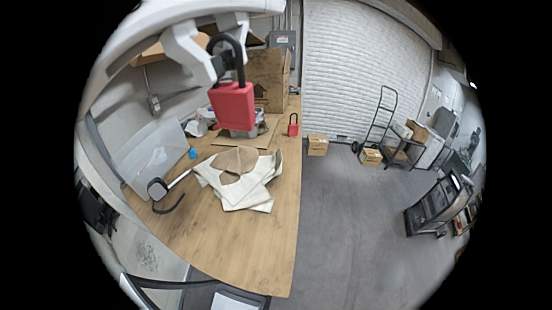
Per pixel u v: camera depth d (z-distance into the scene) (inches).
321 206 43.61
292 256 5.92
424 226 17.53
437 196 15.97
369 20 23.45
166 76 14.74
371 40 31.94
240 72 2.71
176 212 7.46
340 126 70.14
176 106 20.47
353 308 10.58
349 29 32.09
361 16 23.62
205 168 11.38
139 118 11.39
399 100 47.53
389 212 36.33
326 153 69.60
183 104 22.53
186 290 13.59
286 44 43.70
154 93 13.36
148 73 9.97
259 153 13.97
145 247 18.74
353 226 35.39
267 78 19.43
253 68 18.22
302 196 47.65
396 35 21.83
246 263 5.43
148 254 17.16
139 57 4.14
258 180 10.01
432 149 39.89
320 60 48.09
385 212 36.87
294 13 32.57
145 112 12.51
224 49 2.55
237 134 16.06
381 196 43.64
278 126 19.41
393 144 68.02
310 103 64.95
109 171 5.34
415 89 37.49
